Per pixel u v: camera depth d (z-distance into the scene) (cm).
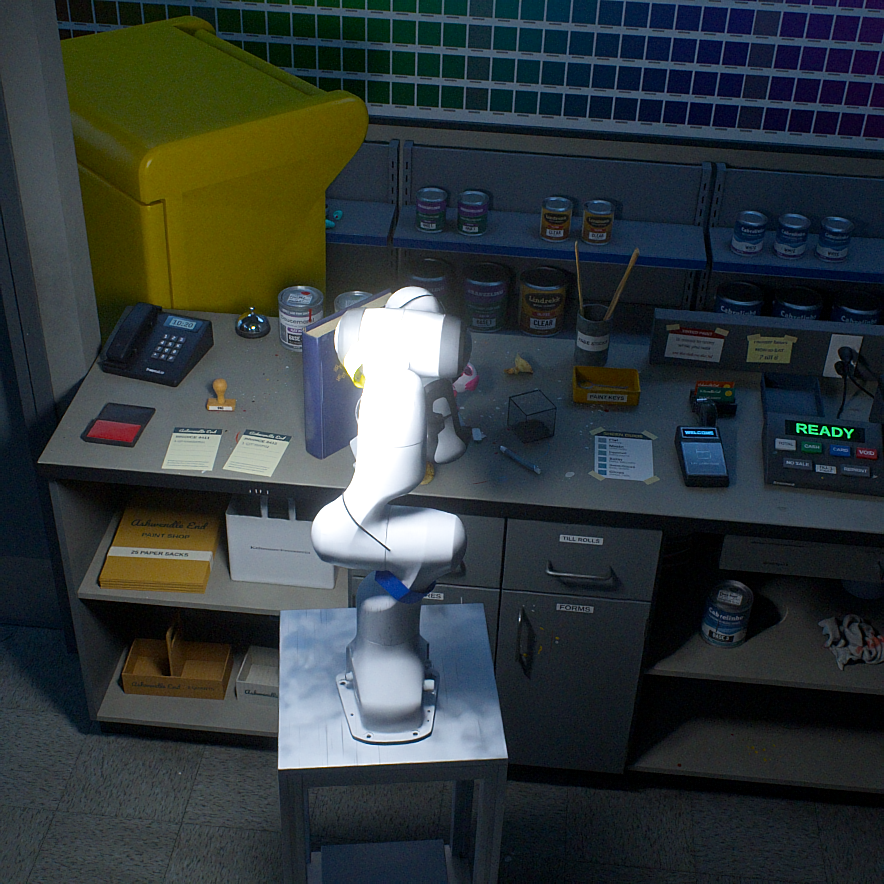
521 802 330.3
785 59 452.4
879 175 476.4
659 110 466.6
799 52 450.6
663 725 336.6
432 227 468.7
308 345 271.3
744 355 319.2
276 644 354.8
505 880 311.9
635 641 299.4
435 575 221.6
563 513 278.3
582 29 452.6
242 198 346.3
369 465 212.6
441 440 245.8
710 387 304.8
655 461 291.2
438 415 239.2
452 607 259.1
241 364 316.5
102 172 336.1
